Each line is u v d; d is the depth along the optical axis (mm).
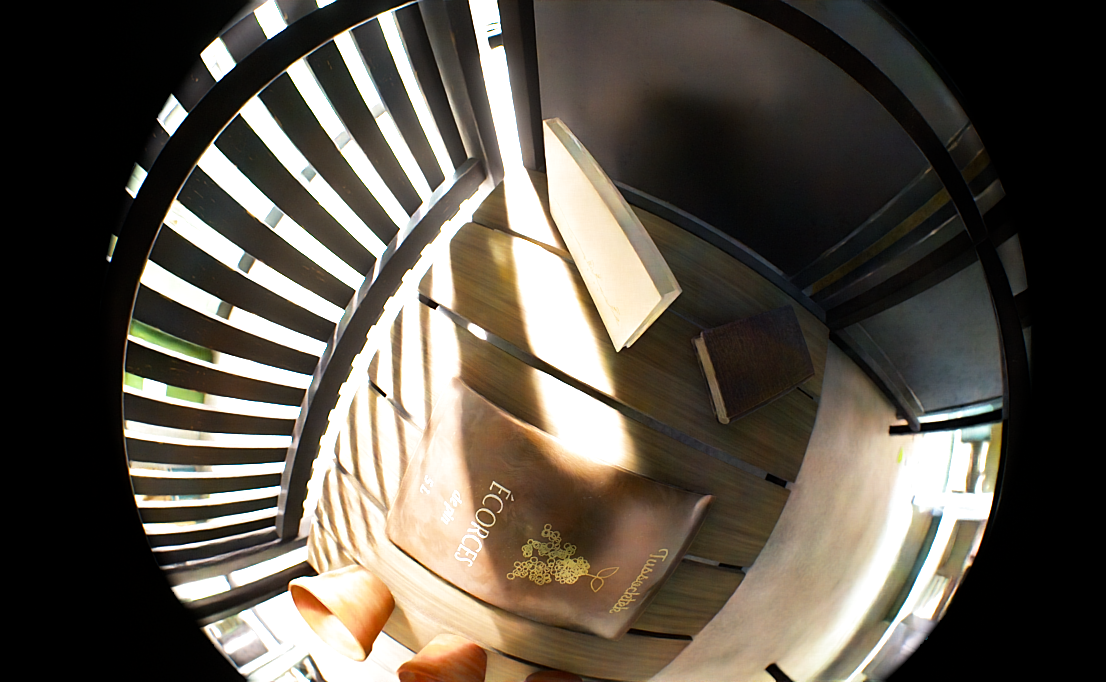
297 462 288
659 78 247
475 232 374
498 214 383
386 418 302
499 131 690
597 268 273
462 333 332
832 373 480
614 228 191
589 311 340
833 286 369
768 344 296
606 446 297
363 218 306
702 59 185
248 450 190
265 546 170
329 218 248
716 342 296
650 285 173
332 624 120
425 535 218
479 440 251
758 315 306
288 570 161
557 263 358
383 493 273
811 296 445
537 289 348
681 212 591
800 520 384
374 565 237
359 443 290
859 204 206
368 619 143
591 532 216
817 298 420
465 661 156
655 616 225
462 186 442
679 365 321
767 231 395
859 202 204
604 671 188
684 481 283
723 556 249
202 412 103
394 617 207
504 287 349
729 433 297
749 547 249
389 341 330
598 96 324
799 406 303
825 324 357
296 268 231
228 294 133
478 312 340
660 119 319
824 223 289
